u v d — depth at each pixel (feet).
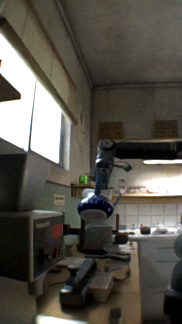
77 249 5.020
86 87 8.742
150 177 8.566
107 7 5.263
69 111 5.532
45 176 1.848
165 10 5.194
